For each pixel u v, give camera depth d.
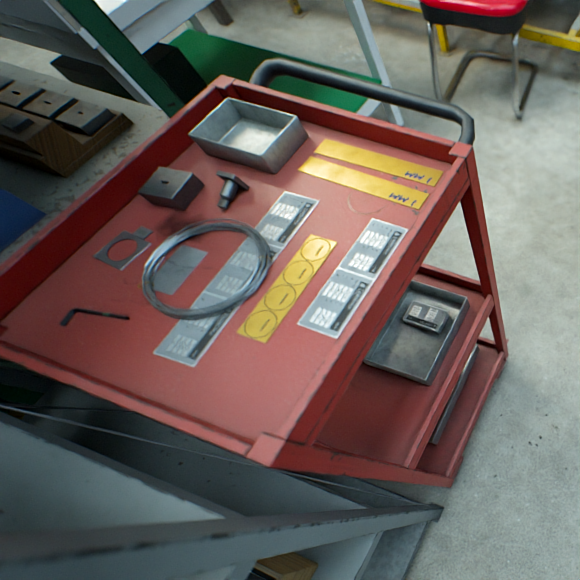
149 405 0.333
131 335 0.391
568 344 1.334
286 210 0.463
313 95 1.460
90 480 0.371
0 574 0.185
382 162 0.500
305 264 0.432
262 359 0.386
